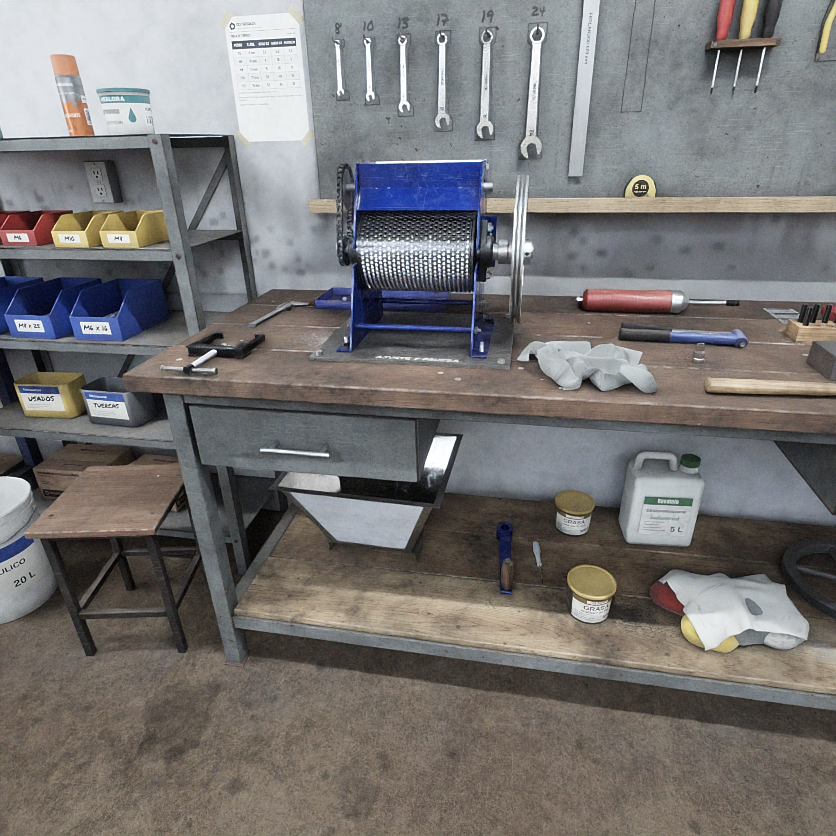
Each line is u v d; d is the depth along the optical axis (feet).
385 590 5.009
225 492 5.706
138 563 6.400
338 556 5.436
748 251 4.951
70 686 4.949
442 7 4.504
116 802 4.061
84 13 5.103
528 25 4.449
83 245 4.837
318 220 5.532
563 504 5.589
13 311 5.415
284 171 5.387
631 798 4.011
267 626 4.824
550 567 5.233
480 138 4.864
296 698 4.794
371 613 4.767
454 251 3.746
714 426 3.152
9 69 5.446
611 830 3.828
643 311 4.743
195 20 4.961
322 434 3.847
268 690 4.870
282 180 5.428
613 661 4.300
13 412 6.233
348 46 4.745
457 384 3.461
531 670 4.997
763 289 5.063
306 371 3.715
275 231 5.661
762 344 4.002
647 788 4.070
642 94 4.511
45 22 5.198
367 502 4.728
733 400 3.167
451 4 4.484
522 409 3.318
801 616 4.387
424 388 3.416
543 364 3.449
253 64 5.027
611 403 3.201
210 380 3.637
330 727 4.549
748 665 4.220
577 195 4.919
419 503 4.552
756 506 6.004
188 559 6.444
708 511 6.135
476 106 4.764
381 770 4.228
